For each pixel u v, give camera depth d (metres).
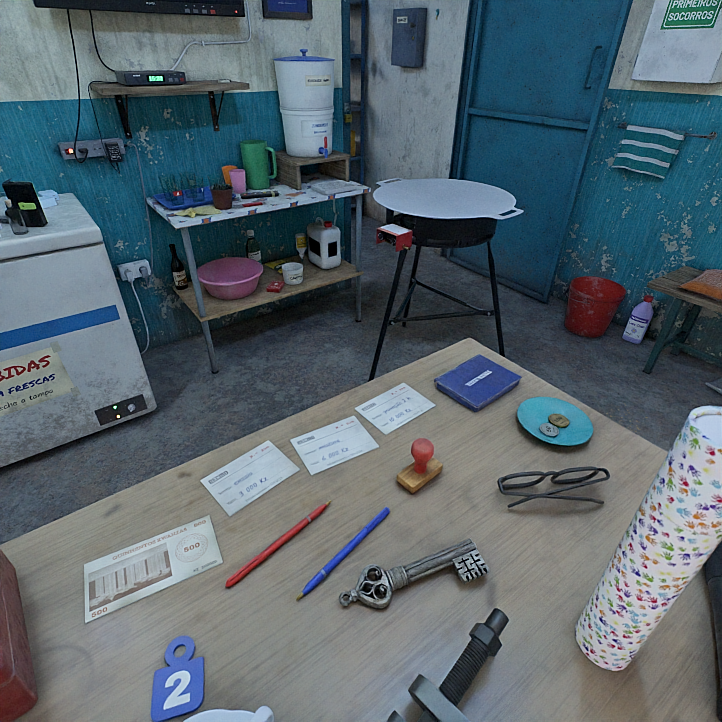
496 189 1.927
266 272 2.470
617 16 2.090
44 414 1.688
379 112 3.710
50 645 0.414
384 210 4.063
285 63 1.970
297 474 0.574
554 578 0.466
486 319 2.698
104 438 1.875
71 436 1.787
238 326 2.616
